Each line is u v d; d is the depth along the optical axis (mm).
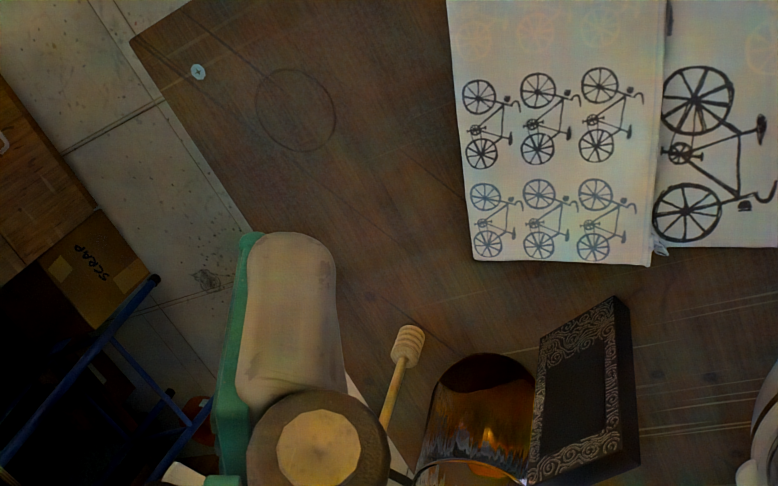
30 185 1452
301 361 70
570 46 298
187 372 1982
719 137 308
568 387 356
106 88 1451
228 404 65
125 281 1684
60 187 1521
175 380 2024
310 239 84
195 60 378
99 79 1443
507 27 300
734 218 327
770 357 377
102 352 2045
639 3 277
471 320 429
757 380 389
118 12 1330
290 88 370
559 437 331
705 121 307
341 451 62
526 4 292
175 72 387
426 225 396
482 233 368
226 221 1575
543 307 406
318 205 412
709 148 313
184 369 1977
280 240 81
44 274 1770
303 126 382
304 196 412
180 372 1992
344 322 467
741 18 274
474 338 438
